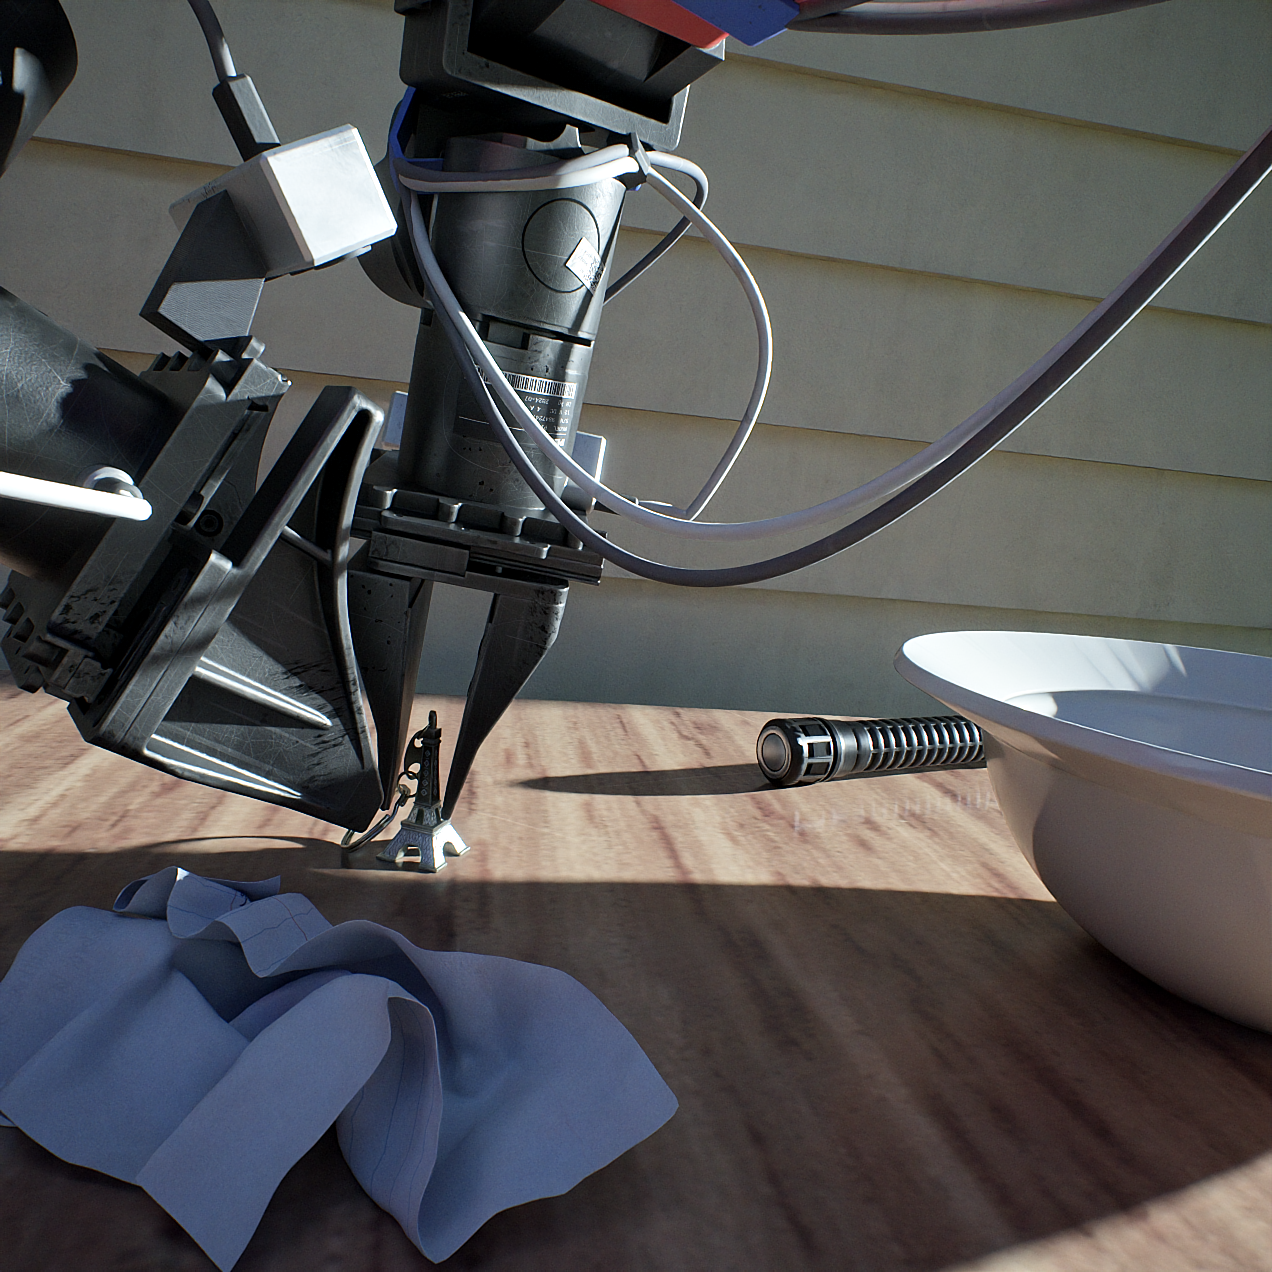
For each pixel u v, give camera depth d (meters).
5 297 0.214
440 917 0.279
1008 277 0.670
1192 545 0.740
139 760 0.215
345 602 0.244
